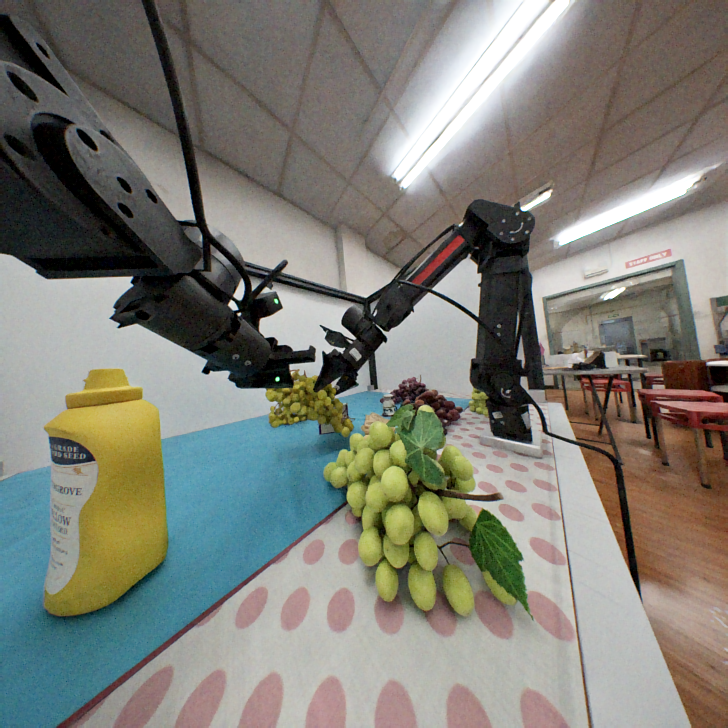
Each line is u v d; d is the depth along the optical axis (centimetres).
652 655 8.8
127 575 13.2
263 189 166.1
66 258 10.1
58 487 12.9
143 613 12.2
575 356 143.1
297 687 8.7
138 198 8.7
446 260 32.0
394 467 13.7
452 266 33.6
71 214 6.9
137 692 9.0
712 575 62.7
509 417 28.5
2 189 6.1
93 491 12.7
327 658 9.5
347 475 18.5
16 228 7.0
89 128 7.2
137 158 112.2
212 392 63.5
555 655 8.9
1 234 7.2
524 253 28.0
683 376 170.2
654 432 138.5
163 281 12.4
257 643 10.3
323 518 18.5
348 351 36.5
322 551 15.2
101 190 7.4
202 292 13.4
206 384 62.5
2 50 6.1
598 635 9.5
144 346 53.6
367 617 10.9
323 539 16.3
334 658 9.5
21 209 6.6
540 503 17.8
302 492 23.0
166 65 8.9
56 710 8.7
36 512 24.4
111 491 13.3
